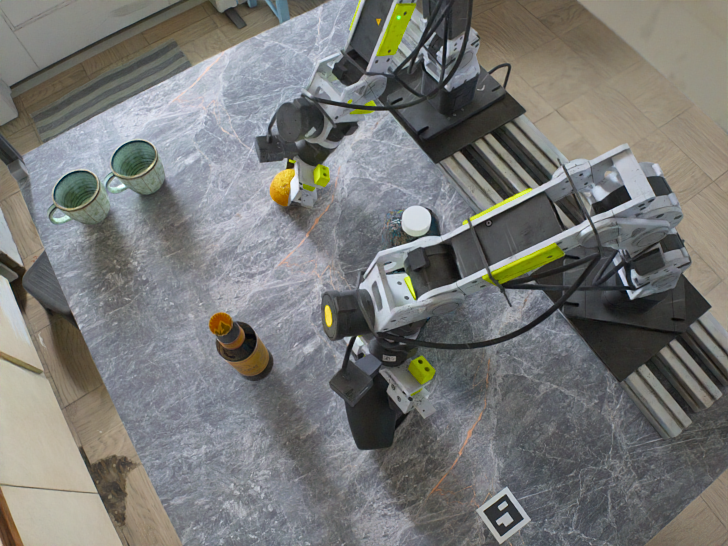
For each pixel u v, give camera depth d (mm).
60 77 2327
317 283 982
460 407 890
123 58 2360
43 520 1158
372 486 843
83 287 986
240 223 1033
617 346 878
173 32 2416
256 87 1167
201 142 1111
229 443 873
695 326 894
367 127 1118
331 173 1075
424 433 874
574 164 547
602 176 582
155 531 1593
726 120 87
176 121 1135
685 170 2075
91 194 1046
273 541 813
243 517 827
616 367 864
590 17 2417
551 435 868
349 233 1021
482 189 1012
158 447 871
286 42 1220
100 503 1480
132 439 876
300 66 1189
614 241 576
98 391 1767
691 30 84
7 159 1062
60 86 2305
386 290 630
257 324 953
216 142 1110
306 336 943
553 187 563
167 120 1137
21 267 1954
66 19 2227
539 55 2321
